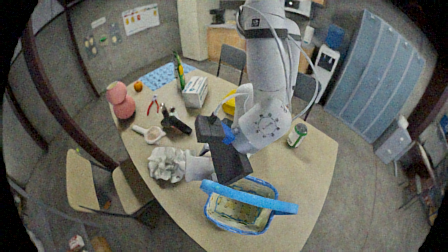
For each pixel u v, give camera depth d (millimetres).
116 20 1559
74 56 1155
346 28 1085
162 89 830
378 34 569
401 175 851
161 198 395
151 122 630
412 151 676
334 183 1089
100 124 1561
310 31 1340
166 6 2272
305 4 1100
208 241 313
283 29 157
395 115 840
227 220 317
